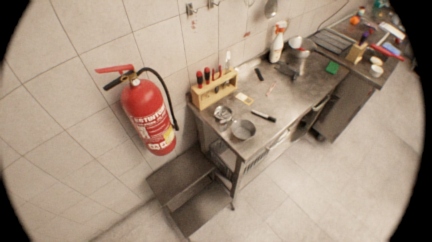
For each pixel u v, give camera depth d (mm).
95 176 984
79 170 884
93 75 659
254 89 1117
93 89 690
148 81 708
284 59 1295
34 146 655
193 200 1368
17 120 557
